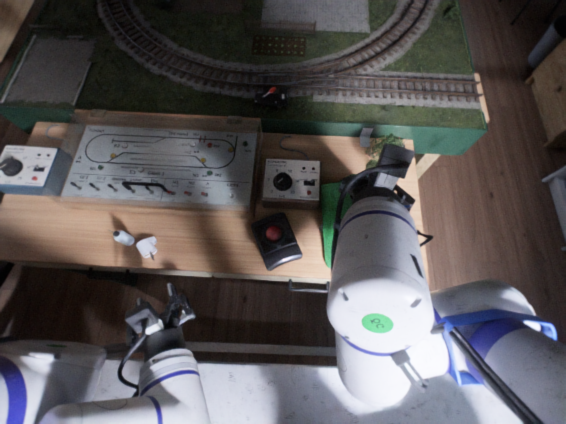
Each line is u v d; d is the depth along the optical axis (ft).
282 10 3.334
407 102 2.860
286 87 2.706
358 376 1.133
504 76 6.646
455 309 1.158
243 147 2.714
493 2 7.535
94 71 3.000
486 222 5.389
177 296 2.044
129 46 3.100
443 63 3.054
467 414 2.040
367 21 3.273
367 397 1.183
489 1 7.548
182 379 1.557
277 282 4.995
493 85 6.551
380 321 0.876
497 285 1.232
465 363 1.084
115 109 2.834
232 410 2.046
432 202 5.531
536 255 5.170
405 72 3.005
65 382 1.402
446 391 2.090
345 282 0.871
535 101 6.393
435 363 1.103
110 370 2.134
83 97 2.886
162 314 1.951
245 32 3.211
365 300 0.844
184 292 4.933
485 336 1.019
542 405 0.789
